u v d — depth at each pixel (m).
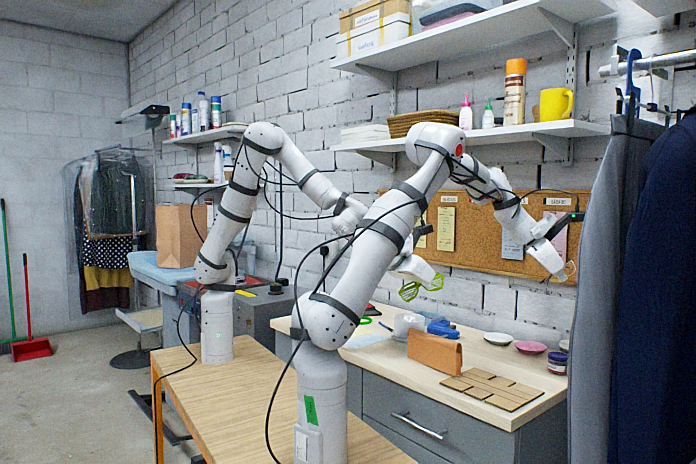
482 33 1.409
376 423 1.352
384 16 1.616
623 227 0.879
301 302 0.835
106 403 2.970
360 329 1.626
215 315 1.365
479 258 1.611
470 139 1.411
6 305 4.115
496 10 1.259
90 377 3.378
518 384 1.154
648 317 0.696
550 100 1.223
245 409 1.098
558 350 1.431
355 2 2.042
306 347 0.849
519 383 1.160
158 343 4.126
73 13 3.824
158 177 4.133
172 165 3.856
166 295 2.677
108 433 2.606
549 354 1.245
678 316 0.685
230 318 1.398
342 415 0.834
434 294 1.793
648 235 0.693
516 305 1.543
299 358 0.838
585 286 0.798
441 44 1.517
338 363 0.844
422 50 1.583
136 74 4.448
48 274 4.302
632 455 0.711
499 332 1.585
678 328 0.686
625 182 0.862
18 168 4.098
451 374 1.206
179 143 3.360
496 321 1.591
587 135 1.297
